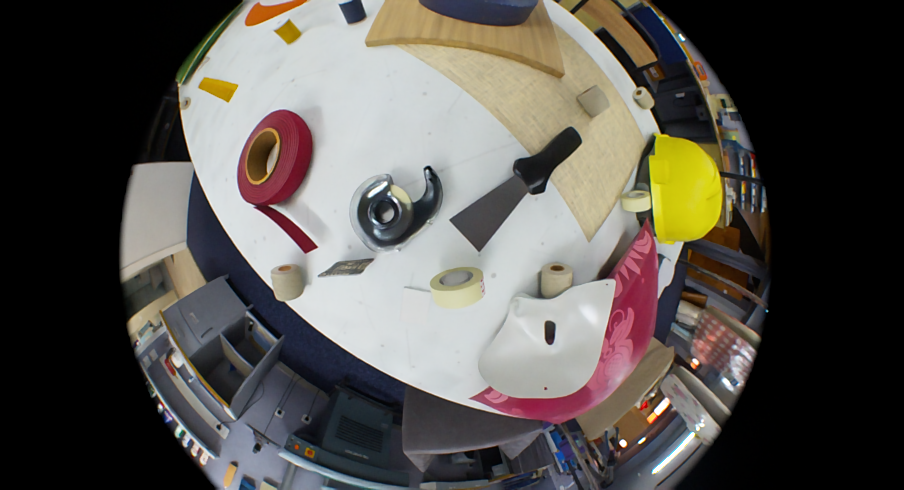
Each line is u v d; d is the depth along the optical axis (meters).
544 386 0.169
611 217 0.213
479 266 0.213
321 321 0.217
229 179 0.139
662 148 0.126
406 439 0.567
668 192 0.133
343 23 0.091
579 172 0.189
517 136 0.173
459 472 1.243
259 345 0.972
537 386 0.174
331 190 0.173
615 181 0.195
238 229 0.164
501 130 0.171
